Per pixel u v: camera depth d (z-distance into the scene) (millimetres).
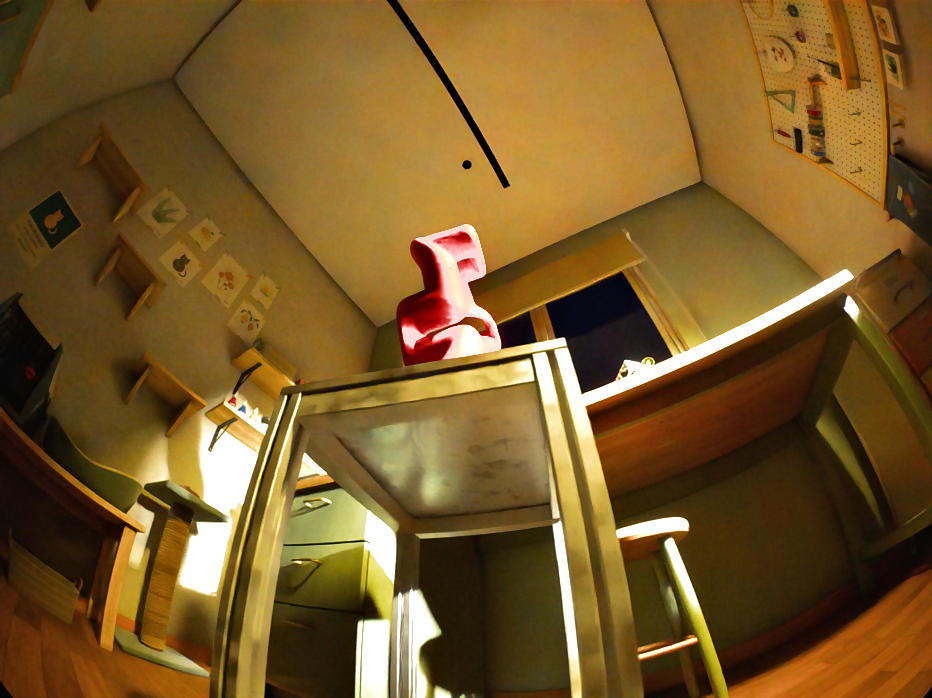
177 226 1391
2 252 435
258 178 1974
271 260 2028
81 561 494
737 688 352
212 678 162
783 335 600
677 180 2047
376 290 2629
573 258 2123
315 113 1743
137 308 1043
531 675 839
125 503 610
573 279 1992
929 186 277
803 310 568
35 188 575
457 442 500
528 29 1467
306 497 998
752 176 1429
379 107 1762
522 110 1802
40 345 491
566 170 2051
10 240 473
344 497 923
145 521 820
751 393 756
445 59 1592
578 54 1553
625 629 174
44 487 460
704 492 994
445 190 2139
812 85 628
